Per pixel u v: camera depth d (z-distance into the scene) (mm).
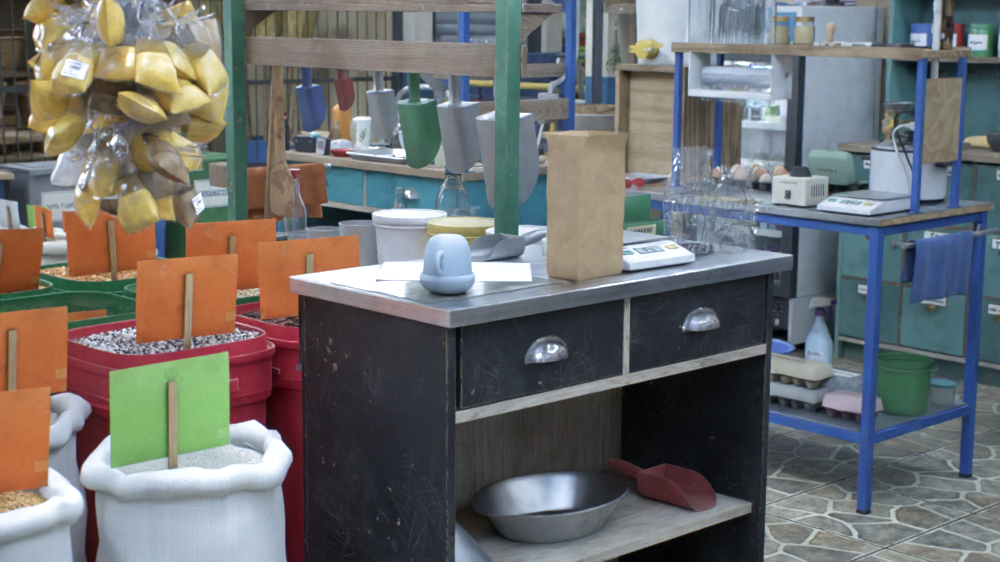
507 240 3062
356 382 2779
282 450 2586
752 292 3129
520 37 3286
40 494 2456
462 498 3197
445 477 2629
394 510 2740
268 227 3489
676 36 5277
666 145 5386
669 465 3324
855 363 6554
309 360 2875
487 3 3339
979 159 6029
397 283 2782
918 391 4726
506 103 3272
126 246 3710
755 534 3257
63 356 2800
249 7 3968
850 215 4492
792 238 6617
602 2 7749
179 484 2414
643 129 5454
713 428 3307
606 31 7913
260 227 3480
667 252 3006
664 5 5267
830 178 5026
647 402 3435
